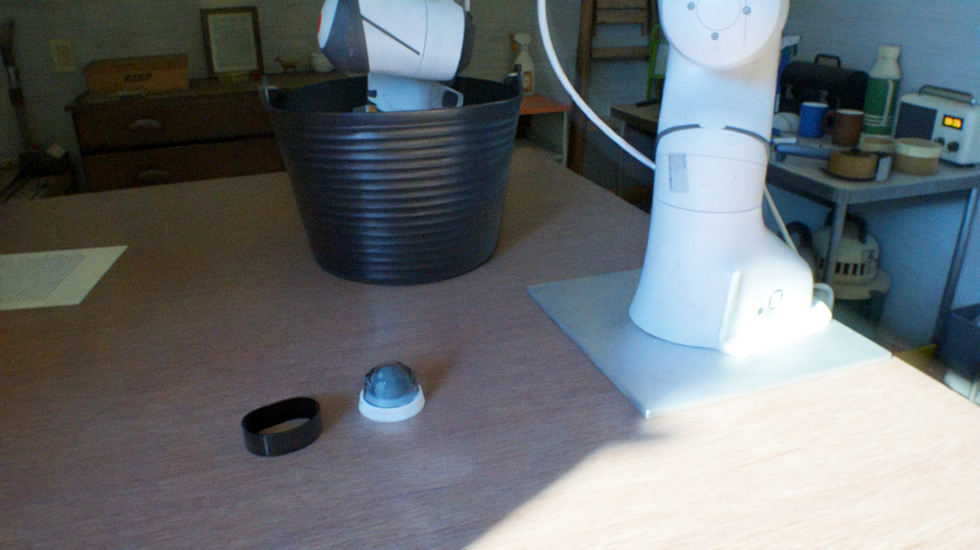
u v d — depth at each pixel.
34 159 2.004
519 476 0.560
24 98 2.414
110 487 0.550
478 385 0.685
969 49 1.830
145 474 0.565
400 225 0.852
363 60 0.793
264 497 0.540
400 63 0.808
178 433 0.617
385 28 0.778
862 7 2.150
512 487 0.548
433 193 0.840
